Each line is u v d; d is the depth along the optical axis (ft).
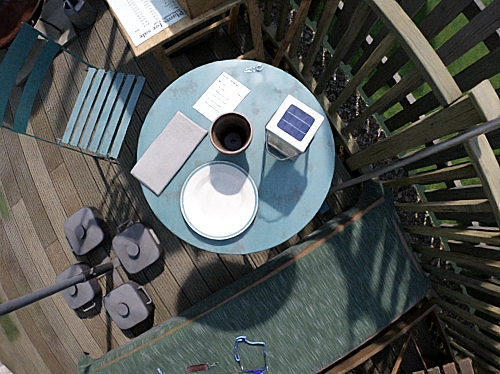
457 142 1.908
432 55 1.979
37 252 4.801
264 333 3.810
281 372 3.760
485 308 2.784
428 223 4.866
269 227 2.532
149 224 4.779
